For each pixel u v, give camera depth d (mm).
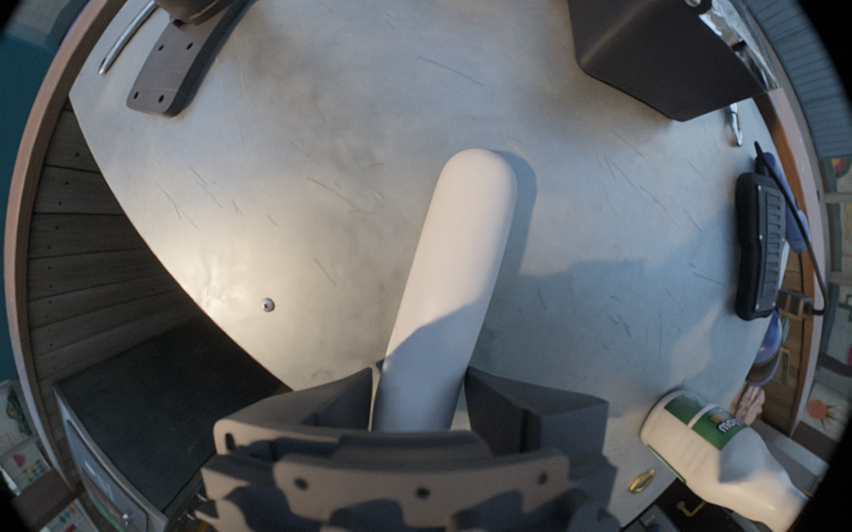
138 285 536
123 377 475
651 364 131
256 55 118
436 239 107
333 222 126
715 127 114
